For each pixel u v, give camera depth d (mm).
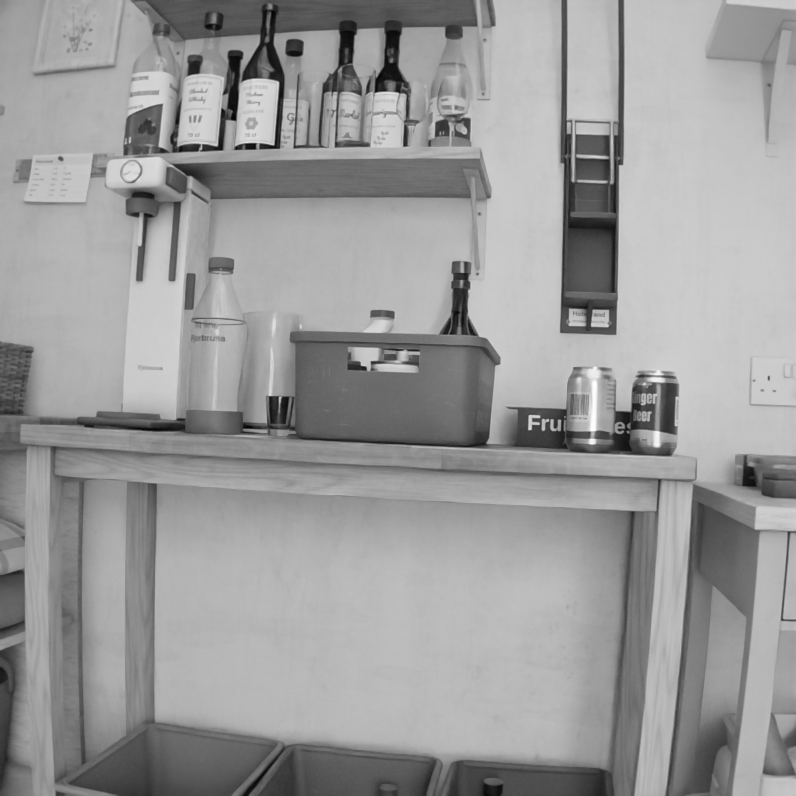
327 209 1698
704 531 1479
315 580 1682
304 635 1683
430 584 1649
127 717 1679
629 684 1536
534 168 1641
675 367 1593
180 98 1753
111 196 1769
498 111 1653
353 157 1434
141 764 1602
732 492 1270
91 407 1762
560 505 1222
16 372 1599
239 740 1622
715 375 1581
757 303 1572
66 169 1776
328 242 1696
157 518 1734
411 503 1659
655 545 1202
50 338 1782
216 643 1709
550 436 1451
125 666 1681
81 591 1751
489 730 1625
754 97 1580
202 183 1610
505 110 1651
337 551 1678
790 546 1027
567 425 1243
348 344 1277
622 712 1536
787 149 1568
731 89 1587
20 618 1579
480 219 1647
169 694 1722
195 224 1526
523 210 1642
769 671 1026
